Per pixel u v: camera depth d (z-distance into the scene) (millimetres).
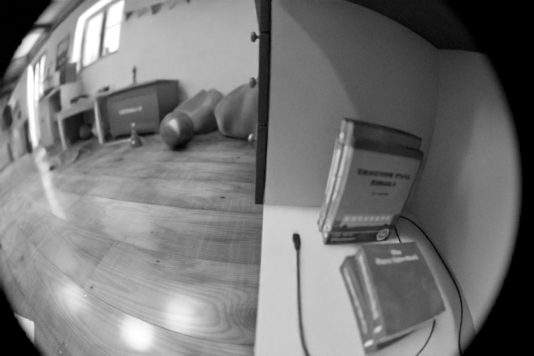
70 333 114
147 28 1174
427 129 248
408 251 173
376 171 200
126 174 695
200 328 221
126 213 464
